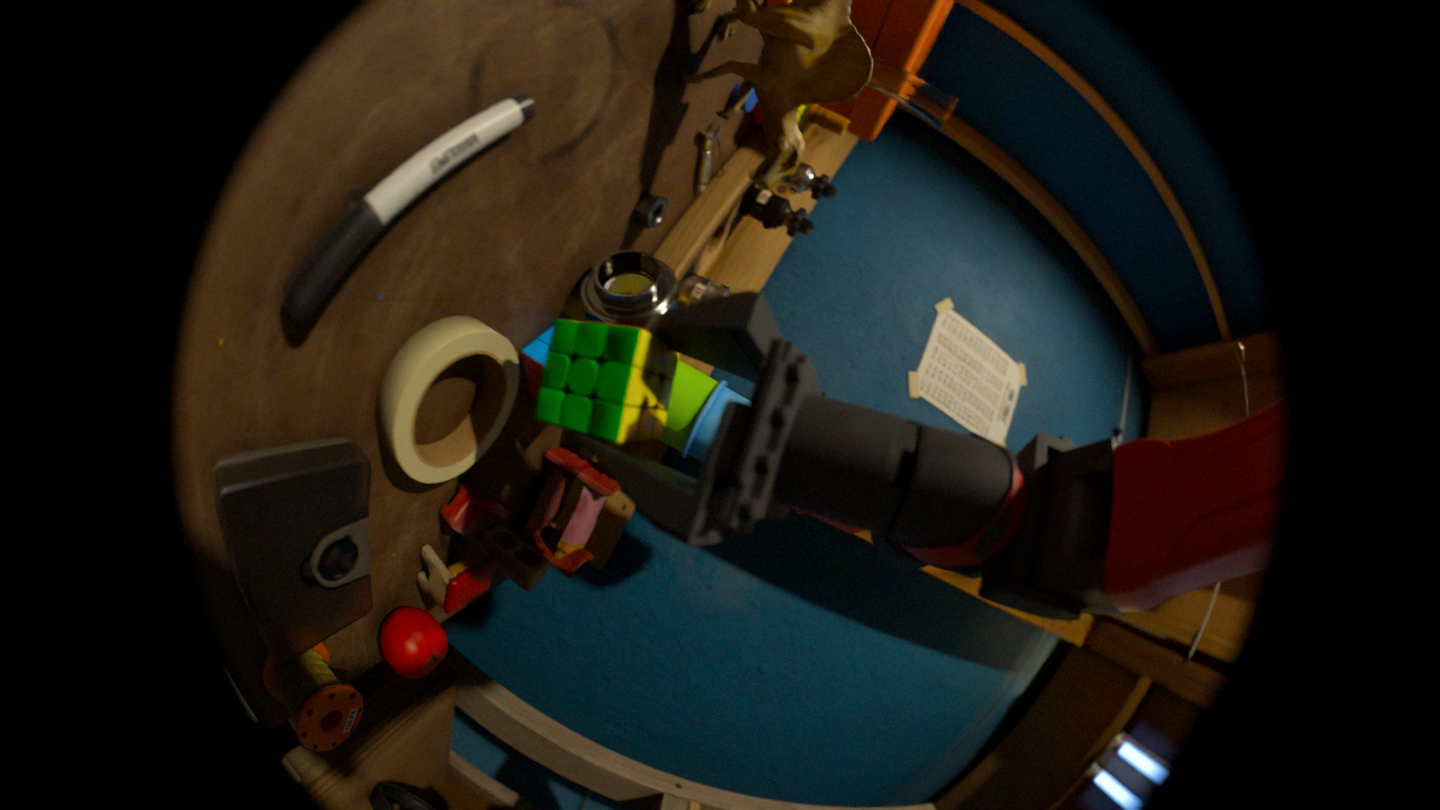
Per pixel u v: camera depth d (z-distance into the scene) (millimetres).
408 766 135
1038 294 620
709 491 137
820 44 128
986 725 585
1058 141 373
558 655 588
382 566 146
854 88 153
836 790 576
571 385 160
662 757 580
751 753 582
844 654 592
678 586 596
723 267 591
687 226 343
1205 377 283
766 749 583
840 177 623
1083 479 95
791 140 199
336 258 54
